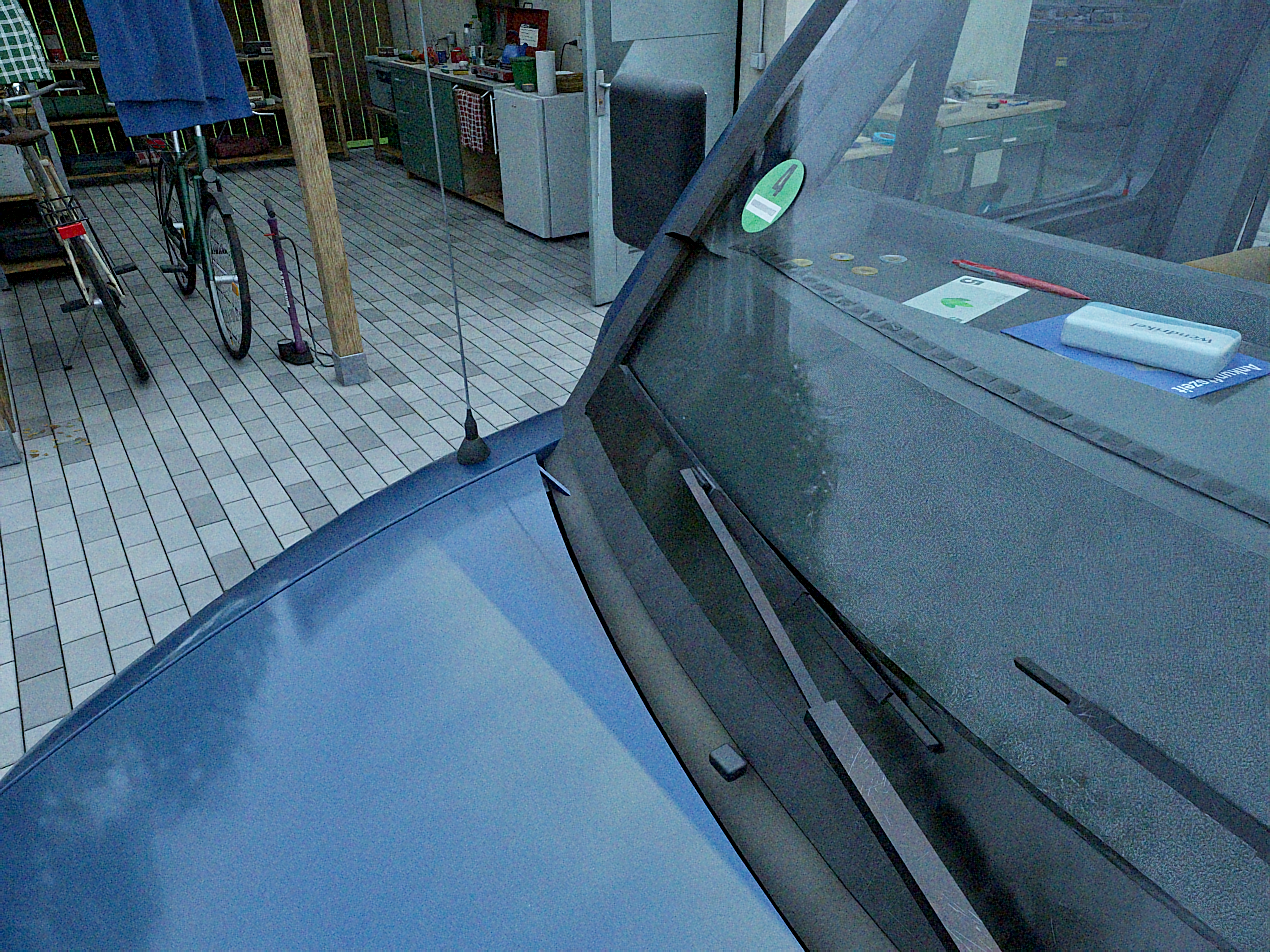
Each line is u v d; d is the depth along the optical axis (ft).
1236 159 4.885
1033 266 2.704
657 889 1.707
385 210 21.224
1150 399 1.841
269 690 2.457
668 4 13.880
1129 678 1.480
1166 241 5.277
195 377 12.846
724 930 1.621
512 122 18.181
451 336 14.171
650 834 1.799
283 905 1.911
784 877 1.723
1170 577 1.490
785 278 2.616
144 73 9.930
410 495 3.093
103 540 9.279
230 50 10.361
